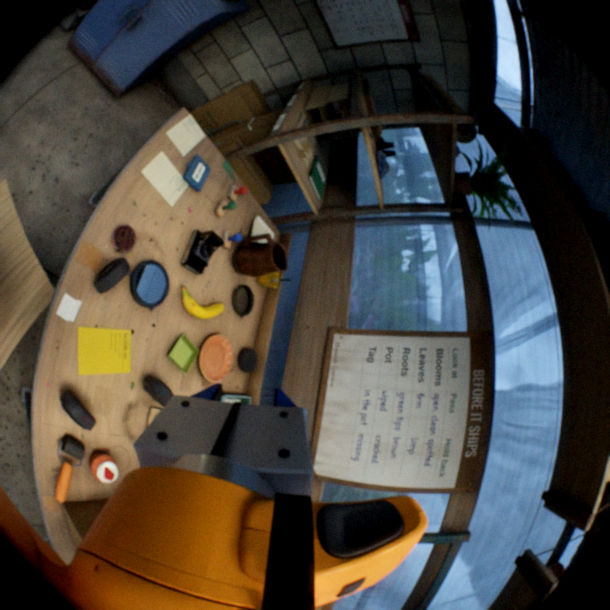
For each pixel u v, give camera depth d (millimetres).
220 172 754
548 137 624
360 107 644
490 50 474
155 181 512
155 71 890
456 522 485
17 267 256
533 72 371
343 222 1149
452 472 578
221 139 1156
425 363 770
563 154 555
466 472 556
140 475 56
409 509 61
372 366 839
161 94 1098
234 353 878
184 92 1183
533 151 493
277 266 888
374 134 847
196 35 617
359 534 52
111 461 337
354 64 961
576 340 403
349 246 1082
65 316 320
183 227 634
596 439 193
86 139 721
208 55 900
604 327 262
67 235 787
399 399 758
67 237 790
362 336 895
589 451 203
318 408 851
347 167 1309
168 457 90
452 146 602
